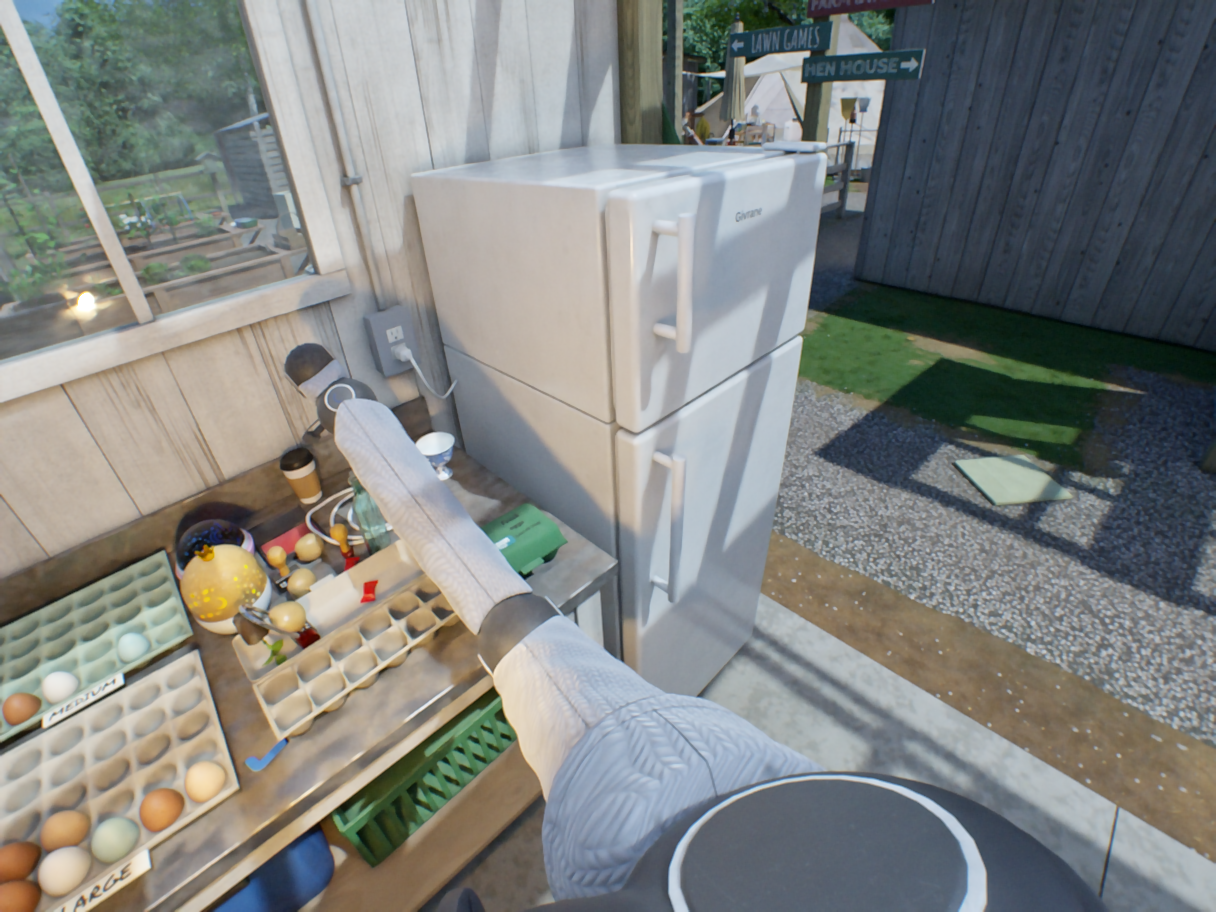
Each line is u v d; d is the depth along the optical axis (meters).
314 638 0.763
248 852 0.567
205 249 4.871
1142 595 1.709
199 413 0.945
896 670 1.581
